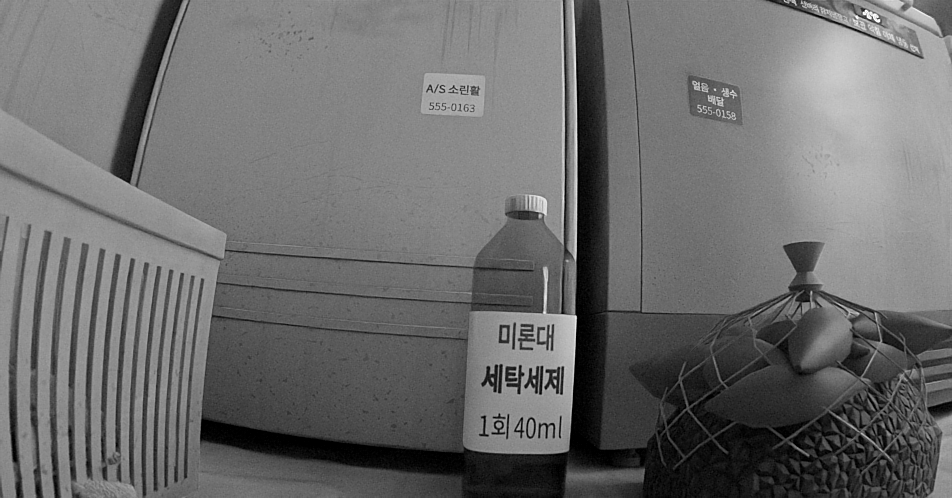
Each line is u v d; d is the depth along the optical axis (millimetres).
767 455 312
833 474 289
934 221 664
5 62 352
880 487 288
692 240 636
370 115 618
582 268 766
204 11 644
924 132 698
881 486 288
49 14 409
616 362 604
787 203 652
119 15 560
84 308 232
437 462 616
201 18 641
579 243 798
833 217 652
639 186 646
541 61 641
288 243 585
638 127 663
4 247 163
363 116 618
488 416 442
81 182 216
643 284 623
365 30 642
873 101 699
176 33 638
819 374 313
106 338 394
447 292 581
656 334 612
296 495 416
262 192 595
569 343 461
